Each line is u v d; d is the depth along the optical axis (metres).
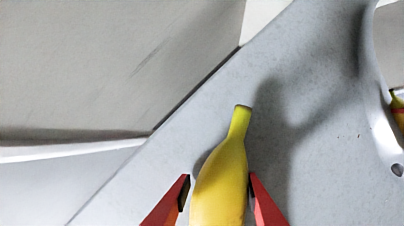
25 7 0.149
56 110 0.325
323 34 0.141
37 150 0.325
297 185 0.134
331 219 0.129
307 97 0.139
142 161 0.144
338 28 0.140
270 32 0.144
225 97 0.143
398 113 0.095
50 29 0.202
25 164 0.340
